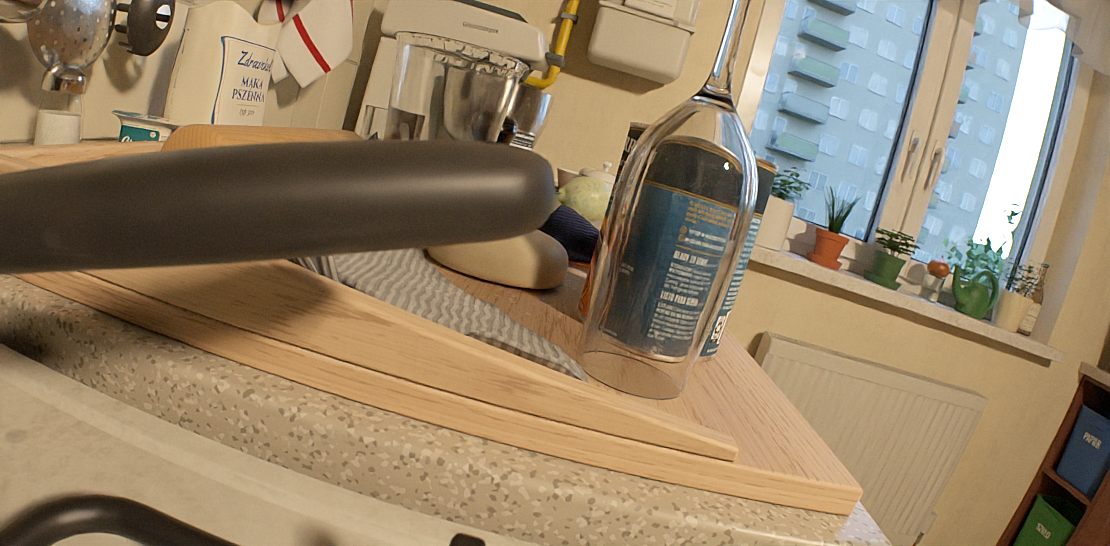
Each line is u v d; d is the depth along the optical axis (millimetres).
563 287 386
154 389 179
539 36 927
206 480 159
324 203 94
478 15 927
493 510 181
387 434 181
